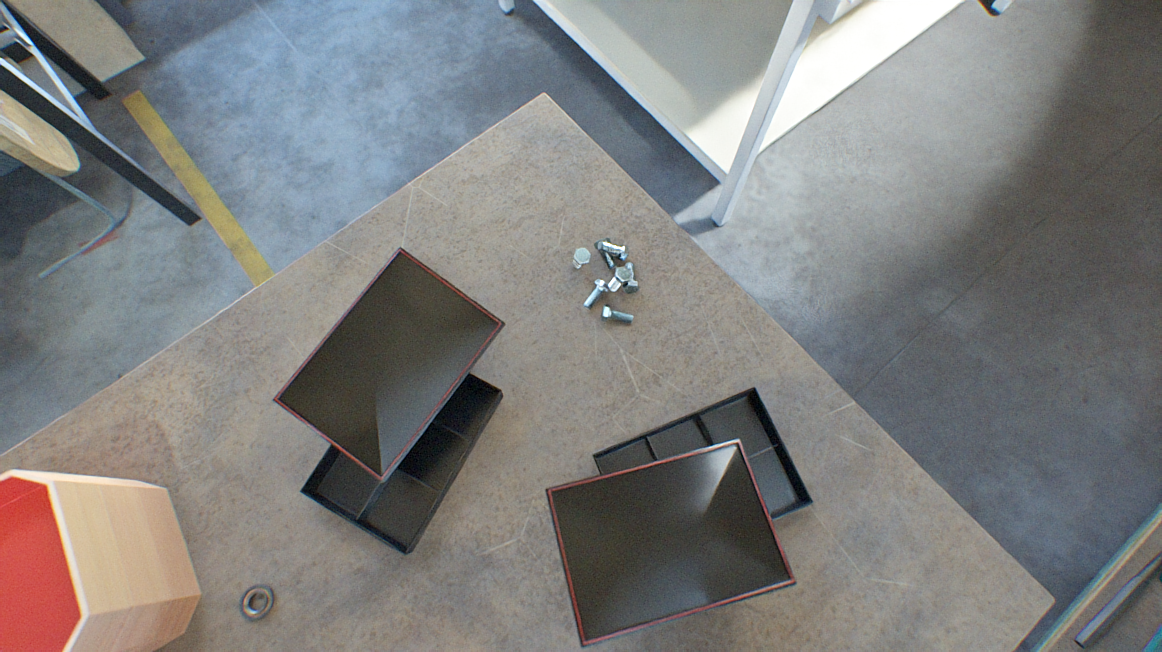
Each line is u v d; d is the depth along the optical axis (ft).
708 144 4.750
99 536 1.751
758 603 2.005
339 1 6.275
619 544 1.796
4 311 5.136
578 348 2.309
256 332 2.341
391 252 2.452
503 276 2.412
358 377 1.984
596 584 1.740
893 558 2.048
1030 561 4.410
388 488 2.136
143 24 6.181
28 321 5.105
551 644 1.970
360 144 5.676
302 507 2.121
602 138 5.673
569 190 2.541
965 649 1.956
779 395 2.241
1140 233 5.293
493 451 2.181
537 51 6.030
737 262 5.233
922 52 5.986
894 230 5.325
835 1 4.970
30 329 5.080
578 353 2.302
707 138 4.769
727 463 1.926
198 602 2.020
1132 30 6.035
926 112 5.745
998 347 4.956
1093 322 5.022
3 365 4.977
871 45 5.071
